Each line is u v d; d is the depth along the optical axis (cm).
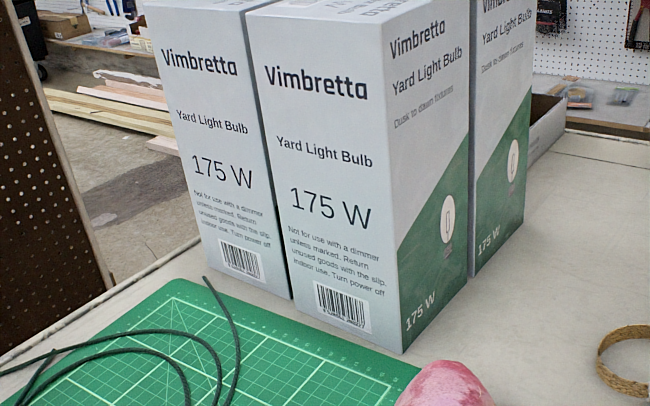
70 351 45.0
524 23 43.4
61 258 123.1
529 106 48.0
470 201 44.4
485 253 48.4
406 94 33.5
